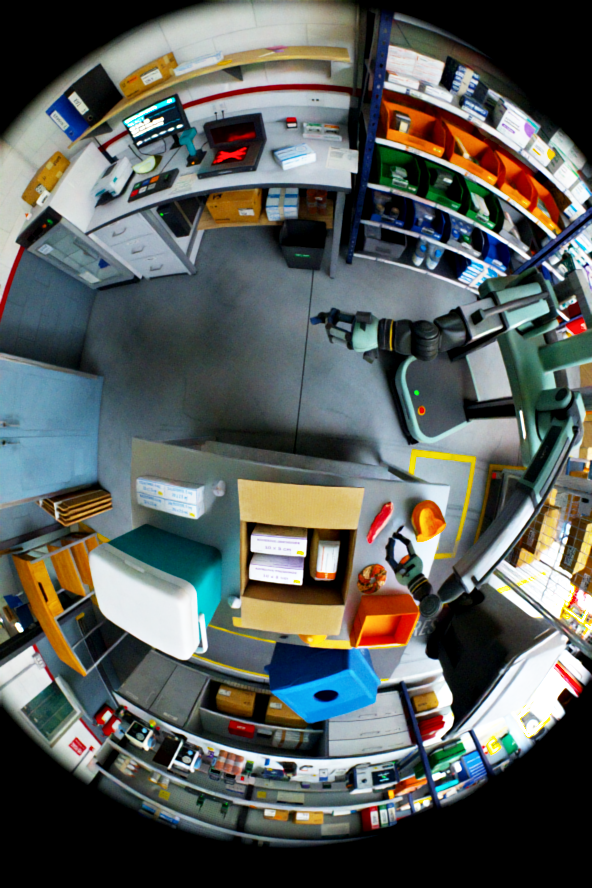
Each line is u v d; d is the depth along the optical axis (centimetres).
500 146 43.0
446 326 41.9
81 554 162.7
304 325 171.1
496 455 153.3
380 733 93.6
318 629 64.4
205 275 179.8
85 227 98.7
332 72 44.6
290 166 81.4
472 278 134.5
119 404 185.6
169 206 106.4
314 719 80.8
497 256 107.5
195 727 106.7
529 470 44.6
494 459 153.5
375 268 166.5
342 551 79.5
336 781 66.8
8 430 85.1
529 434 54.0
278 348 172.6
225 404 175.5
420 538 70.3
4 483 79.0
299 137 82.8
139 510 87.9
